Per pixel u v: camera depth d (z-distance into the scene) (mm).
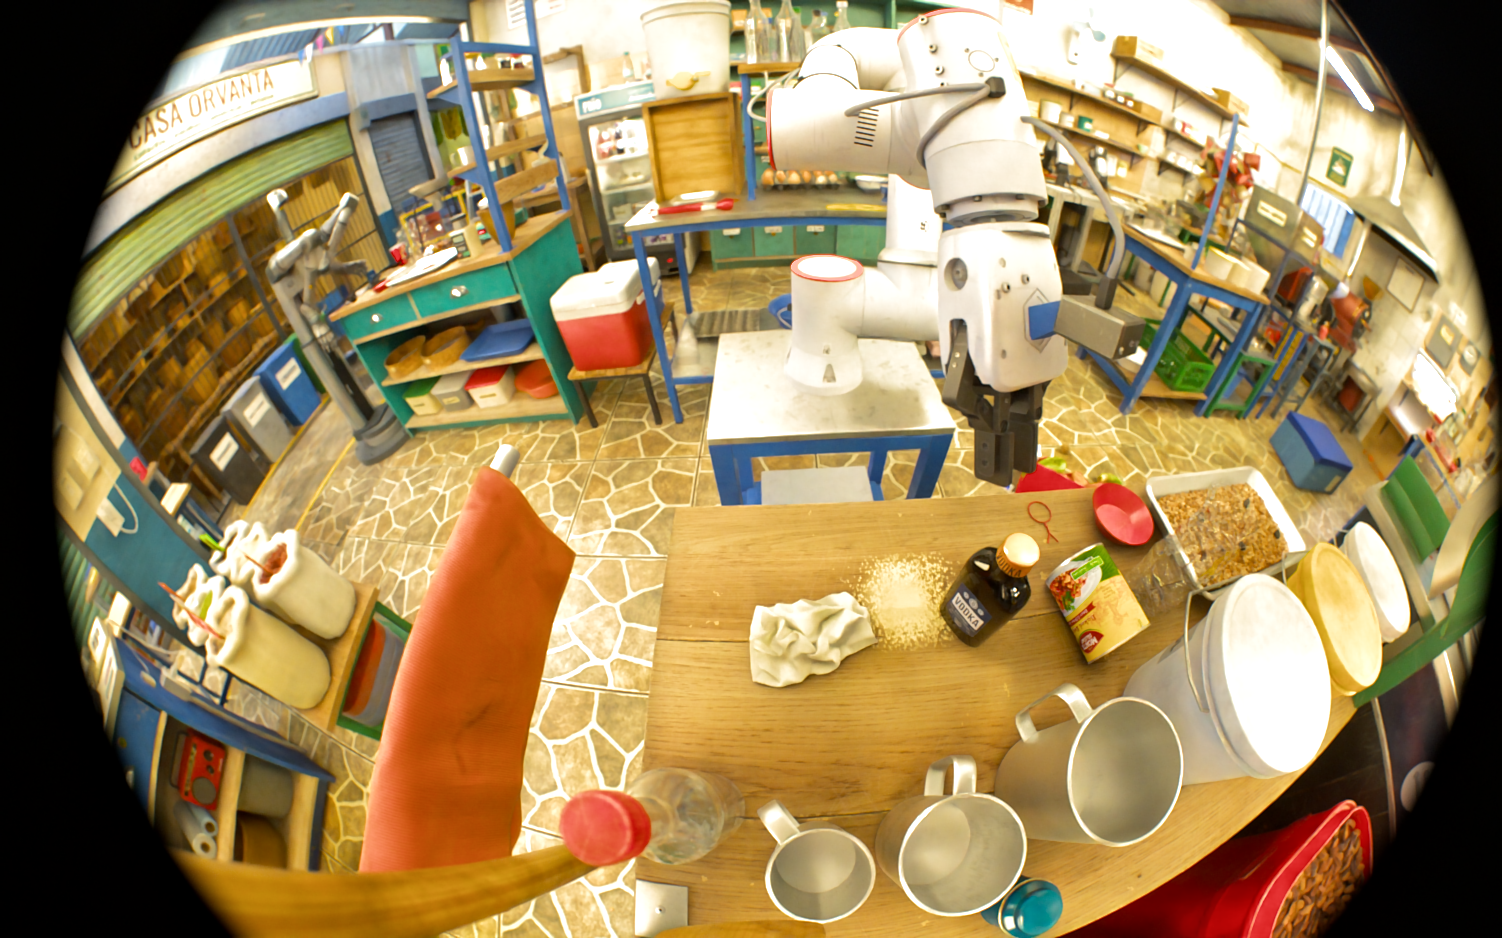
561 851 141
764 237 2741
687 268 2820
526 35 1751
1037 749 237
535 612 251
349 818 569
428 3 1008
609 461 1640
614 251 2662
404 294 1229
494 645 200
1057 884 189
